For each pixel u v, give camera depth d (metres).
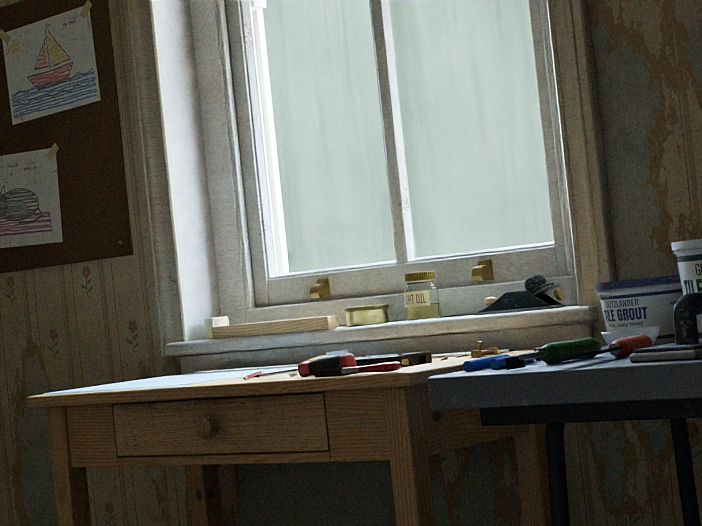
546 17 3.019
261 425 2.779
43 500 3.821
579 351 2.369
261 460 2.783
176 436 2.909
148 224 3.525
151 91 3.516
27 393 3.839
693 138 2.733
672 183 2.761
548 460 2.321
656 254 2.787
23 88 3.784
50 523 3.810
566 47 2.865
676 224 2.760
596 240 2.837
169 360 3.537
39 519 3.834
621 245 2.828
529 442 2.851
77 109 3.673
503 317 2.943
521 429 2.831
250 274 3.533
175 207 3.501
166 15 3.534
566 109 2.872
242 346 3.347
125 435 2.992
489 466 3.025
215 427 2.841
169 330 3.510
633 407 2.177
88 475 3.719
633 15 2.792
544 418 2.266
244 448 2.807
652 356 2.140
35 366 3.816
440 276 3.230
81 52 3.654
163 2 3.530
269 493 3.373
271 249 3.529
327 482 3.273
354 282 3.368
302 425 2.721
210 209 3.580
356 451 2.651
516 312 2.935
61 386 3.762
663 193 2.773
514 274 3.121
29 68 3.767
